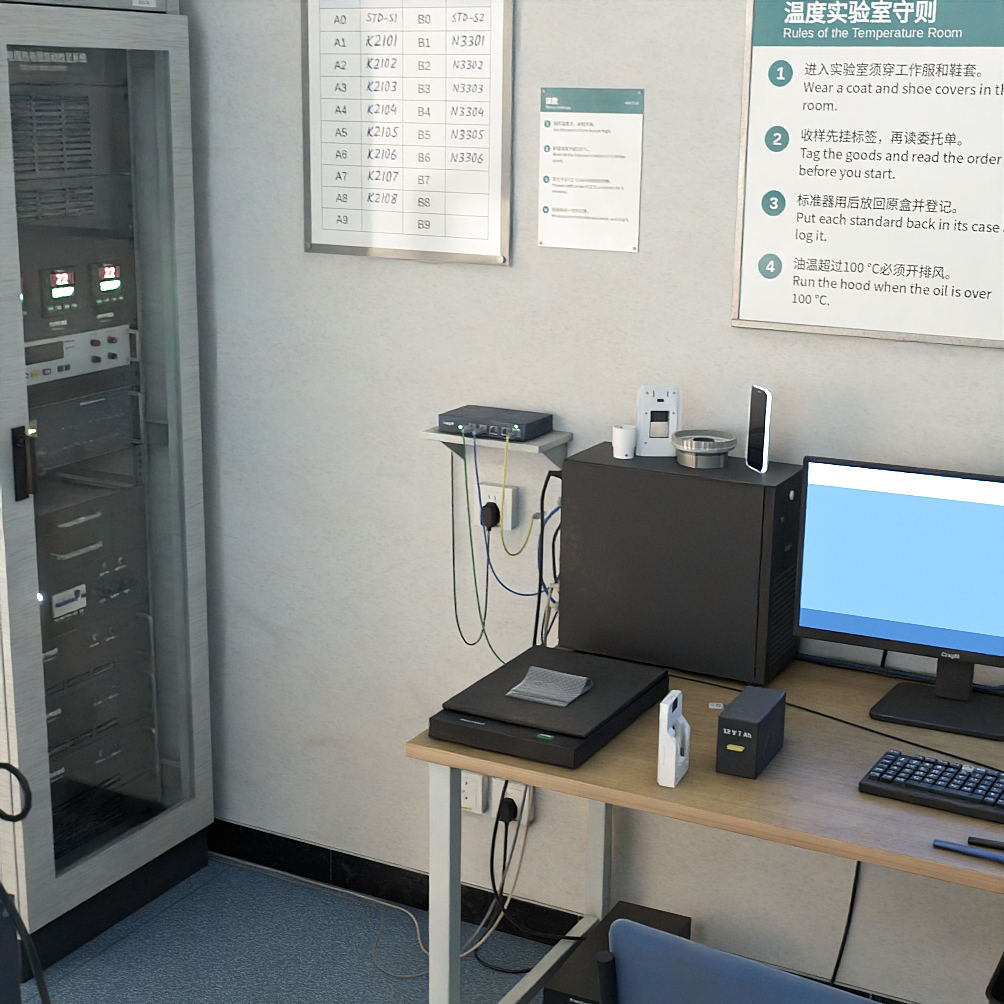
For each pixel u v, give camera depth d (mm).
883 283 2843
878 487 2721
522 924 3504
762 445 2851
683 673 2947
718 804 2410
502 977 3356
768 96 2869
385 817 3631
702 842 3266
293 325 3467
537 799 3430
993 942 3021
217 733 3812
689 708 2782
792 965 3229
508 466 3293
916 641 2751
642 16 2962
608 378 3147
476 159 3162
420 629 3479
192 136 3486
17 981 1271
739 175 2919
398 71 3201
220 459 3636
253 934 3511
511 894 3306
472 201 3185
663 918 3156
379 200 3283
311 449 3513
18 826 3215
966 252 2766
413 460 3397
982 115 2707
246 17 3359
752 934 3257
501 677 2778
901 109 2767
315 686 3646
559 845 3429
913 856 2255
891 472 2707
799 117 2851
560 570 3006
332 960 3412
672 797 2432
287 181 3397
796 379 2970
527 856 3473
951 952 3065
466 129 3158
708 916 3295
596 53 3018
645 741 2639
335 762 3665
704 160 2964
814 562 2797
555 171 3104
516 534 3317
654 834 3314
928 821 2364
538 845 3454
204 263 3542
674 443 2906
